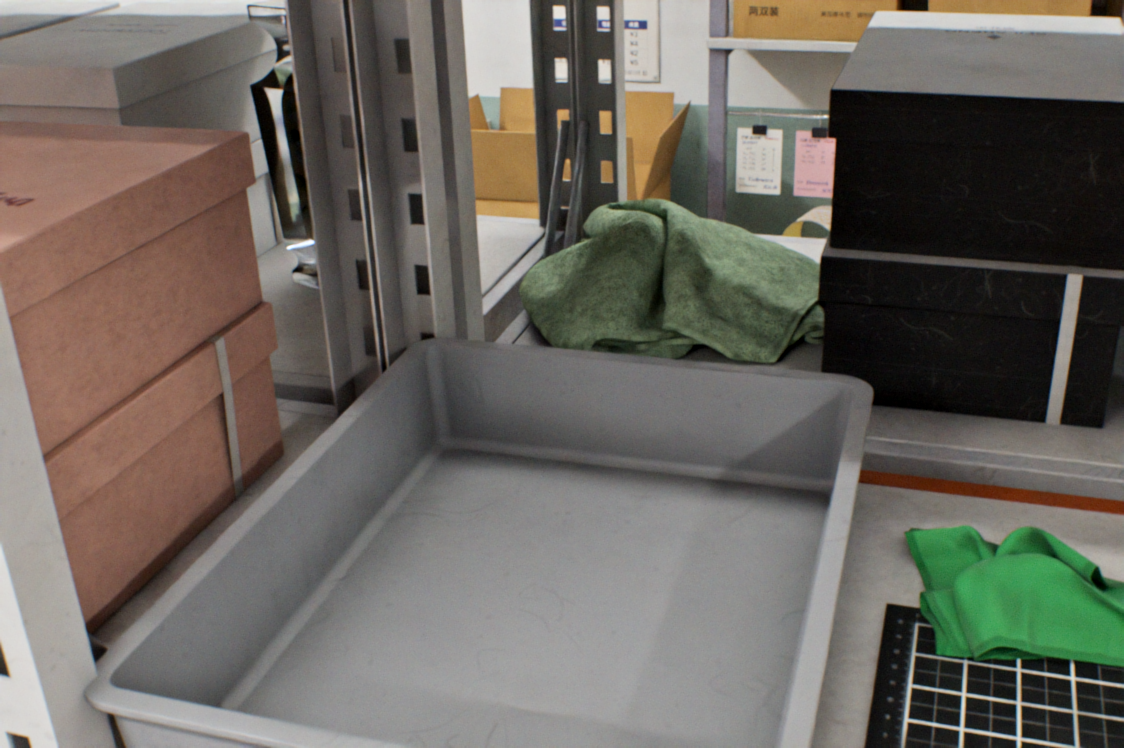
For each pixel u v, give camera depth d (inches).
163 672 21.54
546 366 31.15
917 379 33.52
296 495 25.75
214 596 22.98
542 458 31.89
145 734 19.99
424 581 27.08
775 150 102.95
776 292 39.21
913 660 24.11
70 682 19.42
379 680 24.08
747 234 44.09
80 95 38.33
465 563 27.66
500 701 23.40
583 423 31.44
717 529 28.56
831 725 22.69
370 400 28.97
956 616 24.70
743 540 28.11
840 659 24.40
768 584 26.52
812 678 19.43
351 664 24.55
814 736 22.44
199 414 28.89
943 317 32.57
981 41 36.47
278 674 24.34
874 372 33.82
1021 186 30.96
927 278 32.09
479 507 29.81
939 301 32.24
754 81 110.21
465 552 28.07
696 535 28.37
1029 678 23.47
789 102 110.03
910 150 31.46
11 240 22.60
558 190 46.65
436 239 31.47
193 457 28.84
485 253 46.67
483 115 114.35
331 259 32.99
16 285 22.60
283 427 34.31
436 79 31.30
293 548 25.72
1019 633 23.47
